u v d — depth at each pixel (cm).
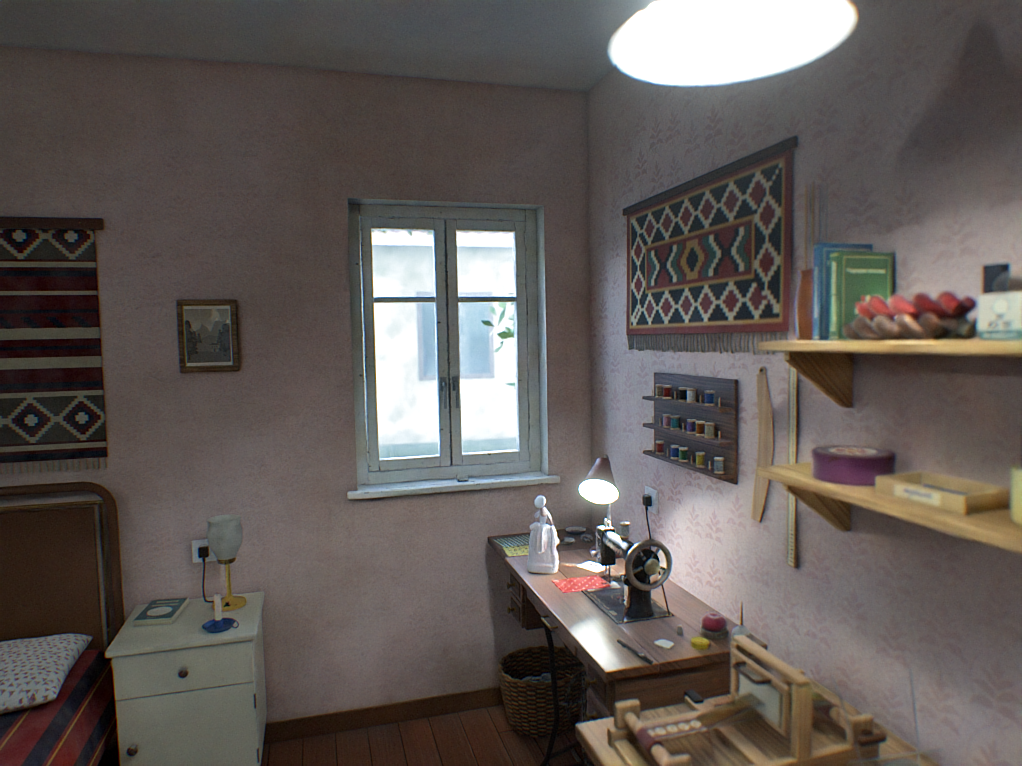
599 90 274.9
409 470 286.3
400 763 252.3
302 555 266.5
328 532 268.7
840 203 152.5
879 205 142.0
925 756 131.1
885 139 139.7
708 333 203.8
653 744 125.9
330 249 262.5
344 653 273.3
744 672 133.4
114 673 212.7
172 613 234.7
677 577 229.5
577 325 292.5
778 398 175.9
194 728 220.3
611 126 265.5
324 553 268.8
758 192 179.4
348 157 262.3
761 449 182.4
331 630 271.3
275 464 261.6
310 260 260.7
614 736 136.6
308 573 267.5
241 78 250.1
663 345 232.9
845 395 150.0
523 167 281.8
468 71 263.0
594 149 282.1
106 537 246.7
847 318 134.8
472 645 288.1
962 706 127.2
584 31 230.1
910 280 135.3
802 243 165.0
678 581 229.0
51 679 200.0
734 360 193.8
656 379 235.3
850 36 147.4
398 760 254.2
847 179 150.2
